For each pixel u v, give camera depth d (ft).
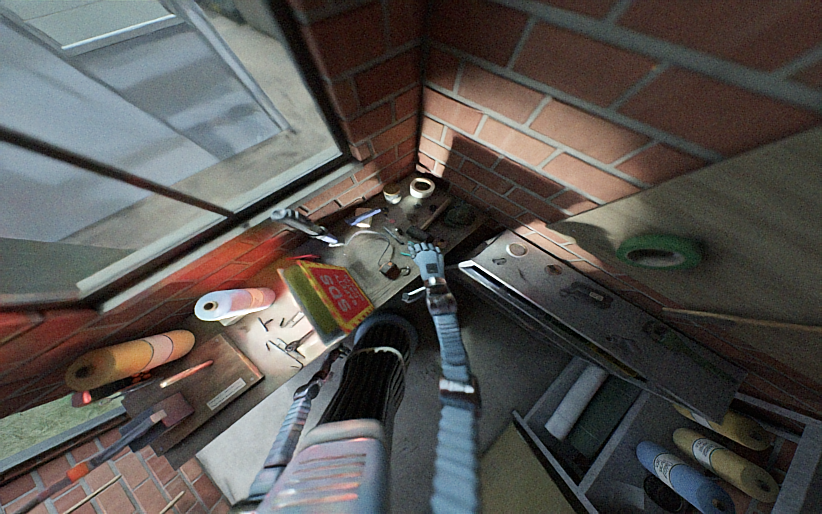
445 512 0.794
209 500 3.425
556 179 1.536
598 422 3.408
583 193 1.493
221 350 1.927
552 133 1.262
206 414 1.746
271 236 1.931
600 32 0.823
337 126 1.491
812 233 0.875
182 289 1.726
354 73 1.160
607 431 3.326
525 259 2.409
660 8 0.697
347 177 1.885
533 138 1.371
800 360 1.452
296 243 2.344
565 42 0.901
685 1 0.660
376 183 2.421
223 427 1.758
